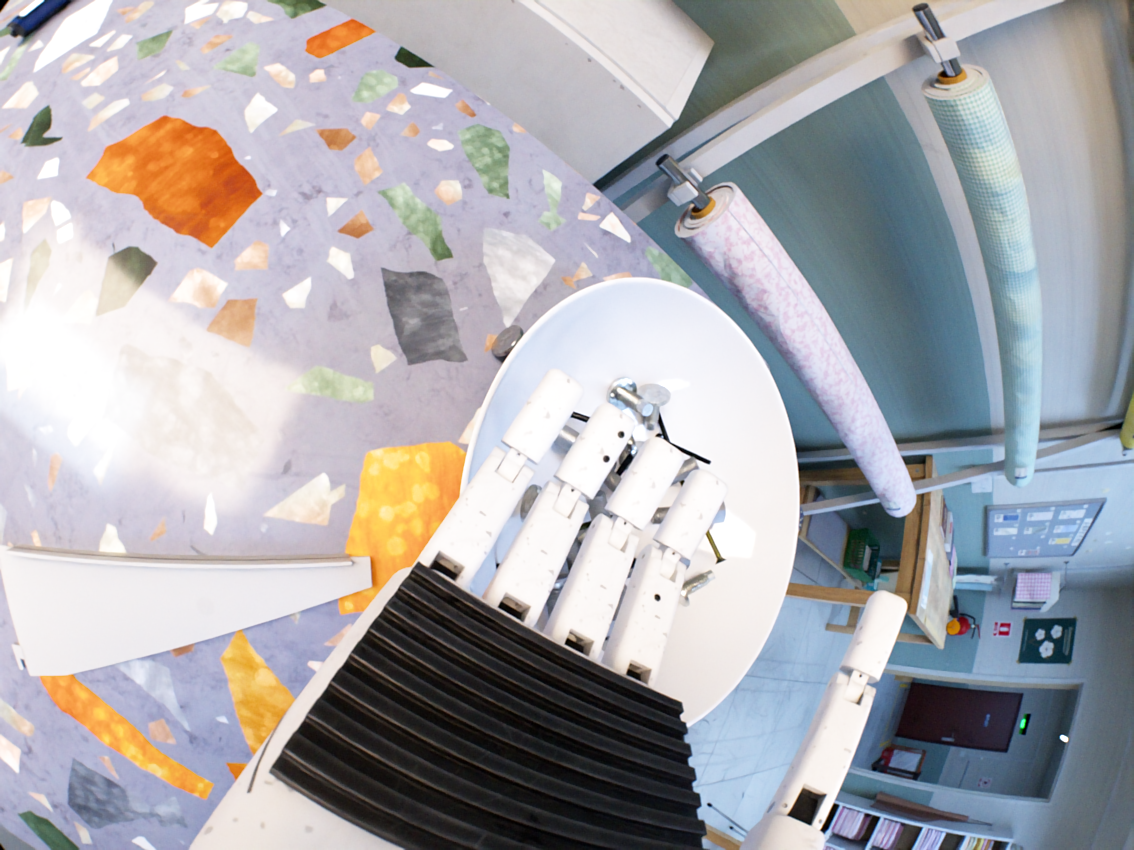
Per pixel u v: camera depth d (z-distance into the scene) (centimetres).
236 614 15.2
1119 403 49.1
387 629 6.4
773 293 57.5
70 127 8.5
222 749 13.3
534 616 10.6
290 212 18.6
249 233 17.3
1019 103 26.1
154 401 14.2
